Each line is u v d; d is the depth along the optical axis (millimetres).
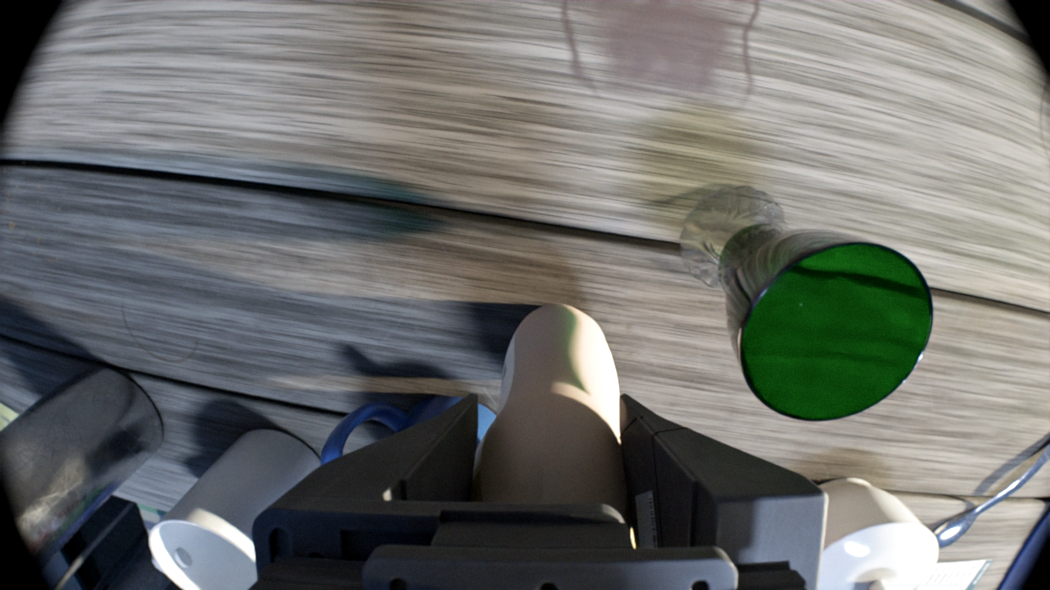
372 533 76
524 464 131
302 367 312
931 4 203
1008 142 223
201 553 301
